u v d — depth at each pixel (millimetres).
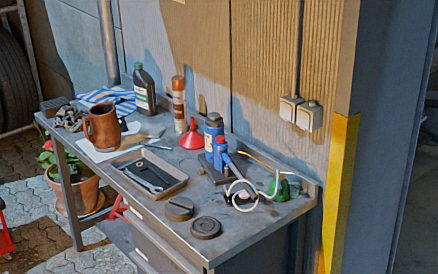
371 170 1941
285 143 2005
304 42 1752
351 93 1662
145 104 2443
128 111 2509
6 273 2818
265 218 1833
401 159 2065
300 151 1955
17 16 3582
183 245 1757
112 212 2892
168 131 2351
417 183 3430
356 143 1792
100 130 2150
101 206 3223
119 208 2997
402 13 1676
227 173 1995
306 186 1932
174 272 2006
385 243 2276
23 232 3098
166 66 2471
